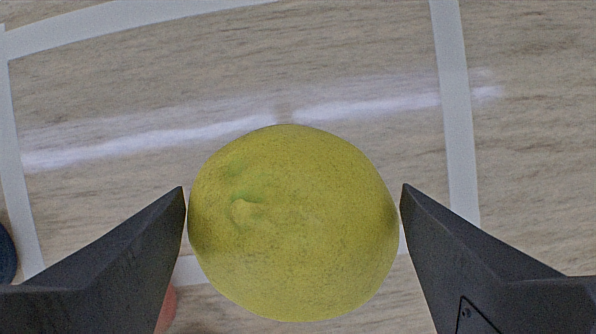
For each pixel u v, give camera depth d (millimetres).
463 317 87
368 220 111
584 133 370
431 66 353
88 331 71
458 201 371
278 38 343
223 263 106
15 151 342
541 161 371
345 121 356
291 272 101
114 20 332
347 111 355
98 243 88
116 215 355
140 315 94
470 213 373
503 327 73
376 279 123
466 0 347
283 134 117
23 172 345
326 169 108
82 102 340
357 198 110
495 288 76
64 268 77
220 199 104
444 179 368
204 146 352
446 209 106
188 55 341
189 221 118
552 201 377
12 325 51
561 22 354
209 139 351
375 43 348
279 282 103
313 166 106
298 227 100
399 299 381
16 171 344
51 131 342
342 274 108
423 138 362
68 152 345
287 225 99
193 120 348
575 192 378
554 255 386
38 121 340
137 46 337
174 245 114
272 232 97
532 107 364
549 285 60
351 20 344
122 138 347
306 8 341
